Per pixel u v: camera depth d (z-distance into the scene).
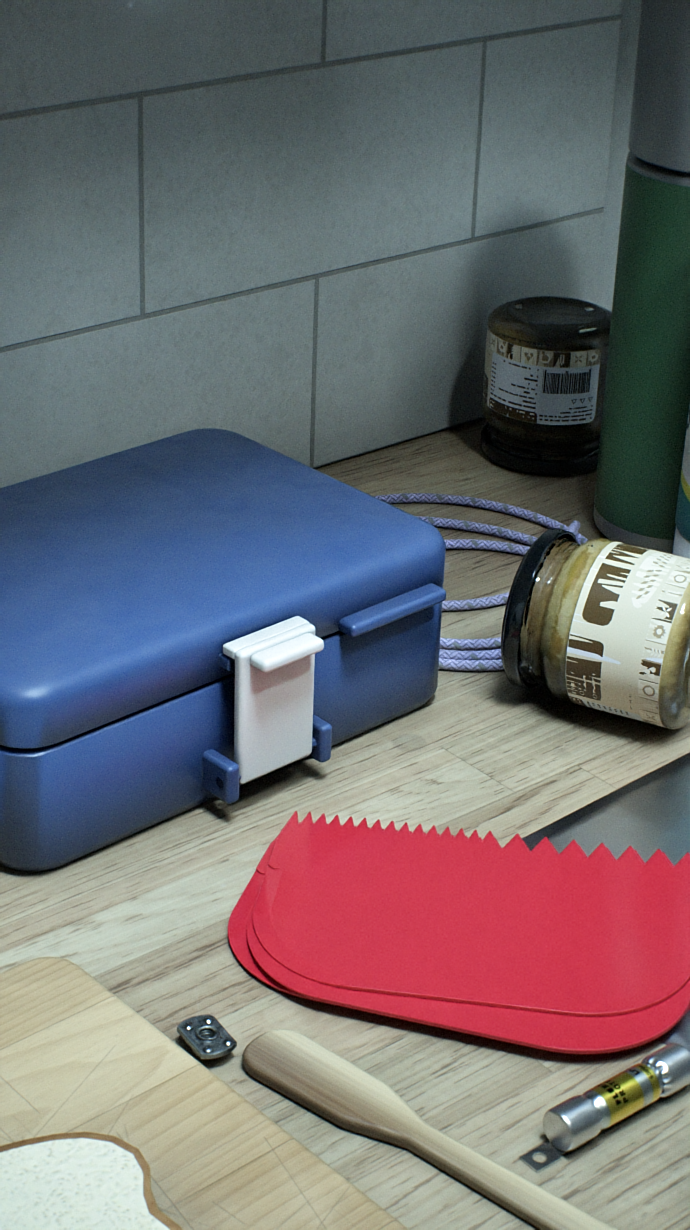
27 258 0.921
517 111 1.073
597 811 0.807
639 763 0.839
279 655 0.767
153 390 0.992
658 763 0.839
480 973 0.703
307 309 1.034
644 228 0.938
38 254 0.924
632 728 0.862
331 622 0.810
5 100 0.885
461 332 1.107
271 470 0.890
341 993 0.694
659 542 0.993
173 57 0.930
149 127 0.935
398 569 0.825
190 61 0.936
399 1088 0.664
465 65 1.039
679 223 0.925
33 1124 0.611
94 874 0.760
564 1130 0.634
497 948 0.716
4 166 0.896
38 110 0.896
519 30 1.053
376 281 1.056
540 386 1.056
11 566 0.804
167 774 0.779
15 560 0.809
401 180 1.041
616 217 1.163
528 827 0.796
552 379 1.054
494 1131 0.648
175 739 0.775
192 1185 0.592
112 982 0.706
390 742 0.847
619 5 1.091
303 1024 0.690
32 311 0.933
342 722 0.836
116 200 0.939
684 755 0.845
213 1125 0.613
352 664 0.827
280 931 0.720
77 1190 0.570
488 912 0.734
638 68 0.923
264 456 0.903
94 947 0.723
